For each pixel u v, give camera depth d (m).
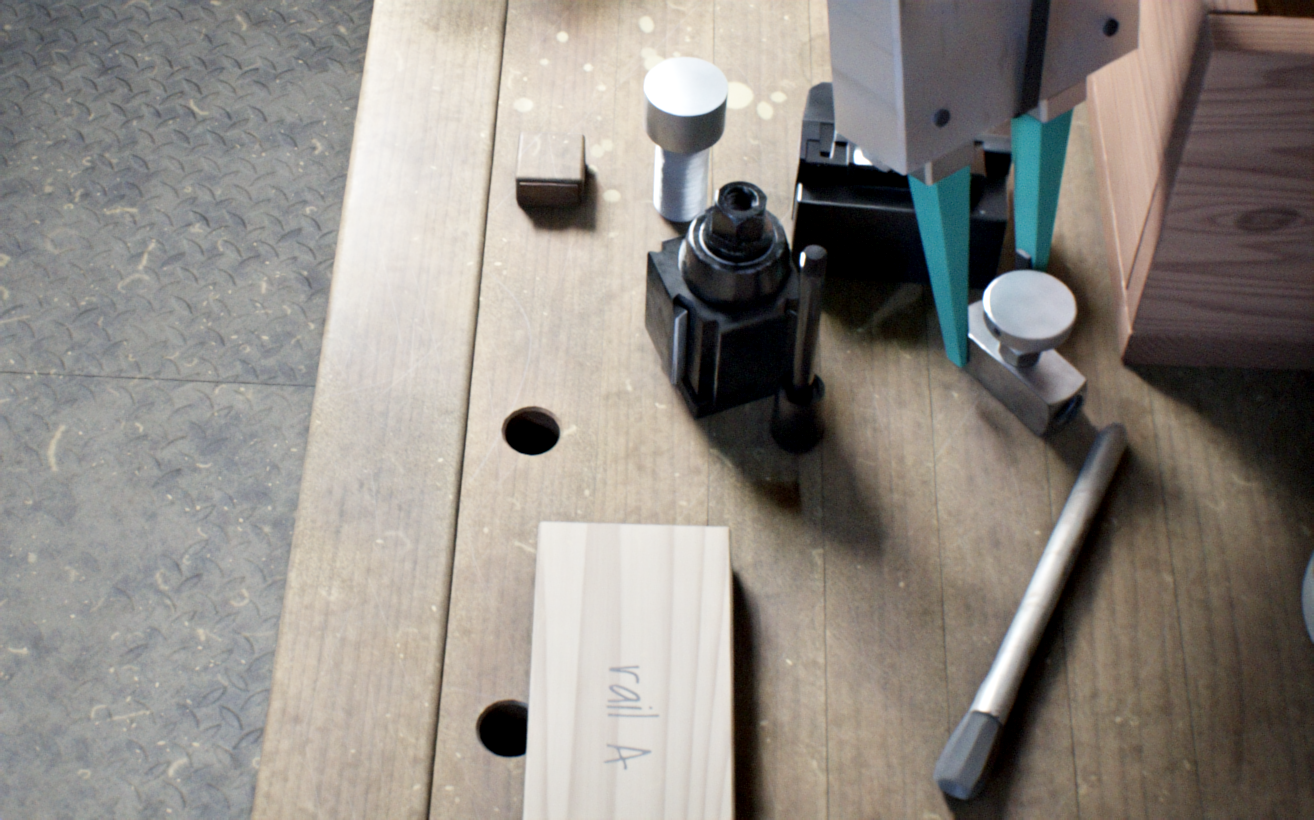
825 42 0.923
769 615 0.750
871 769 0.711
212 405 1.928
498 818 0.708
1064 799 0.700
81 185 2.103
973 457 0.786
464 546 0.774
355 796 0.715
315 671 0.746
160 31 2.232
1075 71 0.726
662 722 0.705
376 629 0.755
